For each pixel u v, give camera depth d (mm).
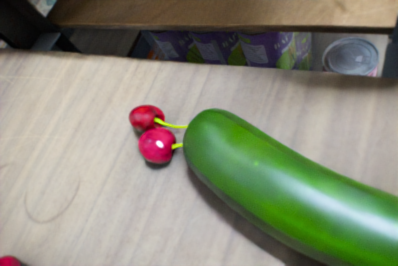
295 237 133
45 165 267
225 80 233
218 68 241
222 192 156
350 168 171
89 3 375
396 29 200
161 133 207
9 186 273
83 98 288
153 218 204
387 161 165
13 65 367
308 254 135
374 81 188
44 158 271
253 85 221
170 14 304
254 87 220
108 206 222
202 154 162
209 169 159
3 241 246
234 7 274
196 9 292
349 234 122
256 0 267
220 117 169
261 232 174
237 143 153
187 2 302
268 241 171
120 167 234
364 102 185
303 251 136
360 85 190
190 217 194
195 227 190
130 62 286
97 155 249
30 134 294
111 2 356
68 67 320
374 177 165
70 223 229
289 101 204
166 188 210
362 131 178
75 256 214
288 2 252
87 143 259
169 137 208
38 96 317
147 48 635
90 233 218
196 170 169
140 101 258
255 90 218
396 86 181
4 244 245
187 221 194
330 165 176
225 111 176
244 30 266
